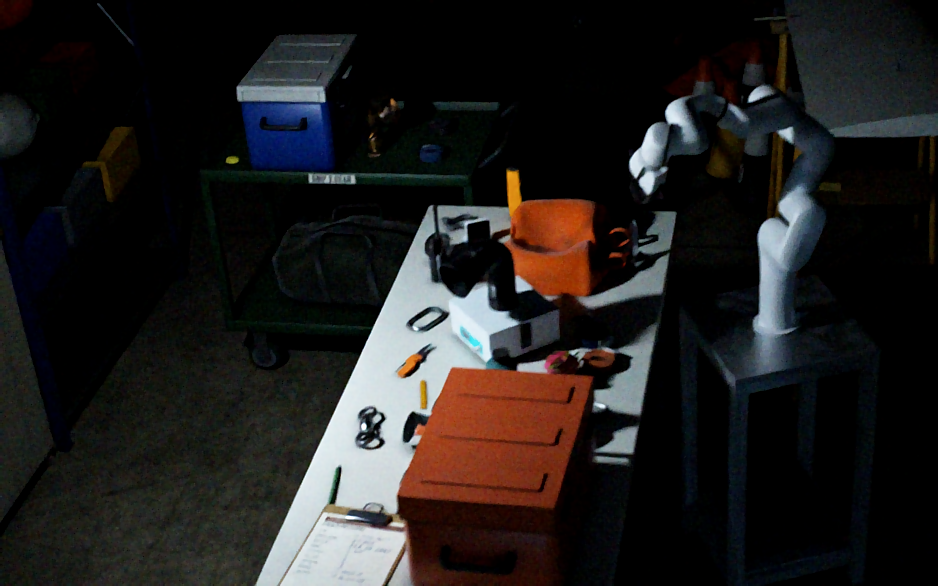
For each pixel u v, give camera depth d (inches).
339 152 210.07
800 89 295.46
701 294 235.77
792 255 158.06
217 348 233.95
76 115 221.96
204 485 205.37
